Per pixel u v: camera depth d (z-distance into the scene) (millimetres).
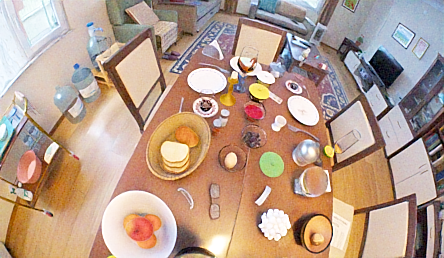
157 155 538
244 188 520
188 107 698
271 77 824
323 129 721
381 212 497
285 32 1023
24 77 732
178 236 404
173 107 688
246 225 445
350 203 1179
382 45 2013
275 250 395
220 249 393
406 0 905
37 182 731
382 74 1911
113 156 1252
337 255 545
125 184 473
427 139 824
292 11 3047
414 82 1216
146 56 821
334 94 2221
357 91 2498
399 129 1357
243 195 505
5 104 573
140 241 303
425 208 538
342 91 2338
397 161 1301
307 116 751
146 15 1702
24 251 427
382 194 1219
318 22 3161
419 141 939
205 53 956
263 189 522
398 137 1354
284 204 493
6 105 586
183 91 751
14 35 481
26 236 540
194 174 531
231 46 2561
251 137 609
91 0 1144
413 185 868
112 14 1407
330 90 2266
